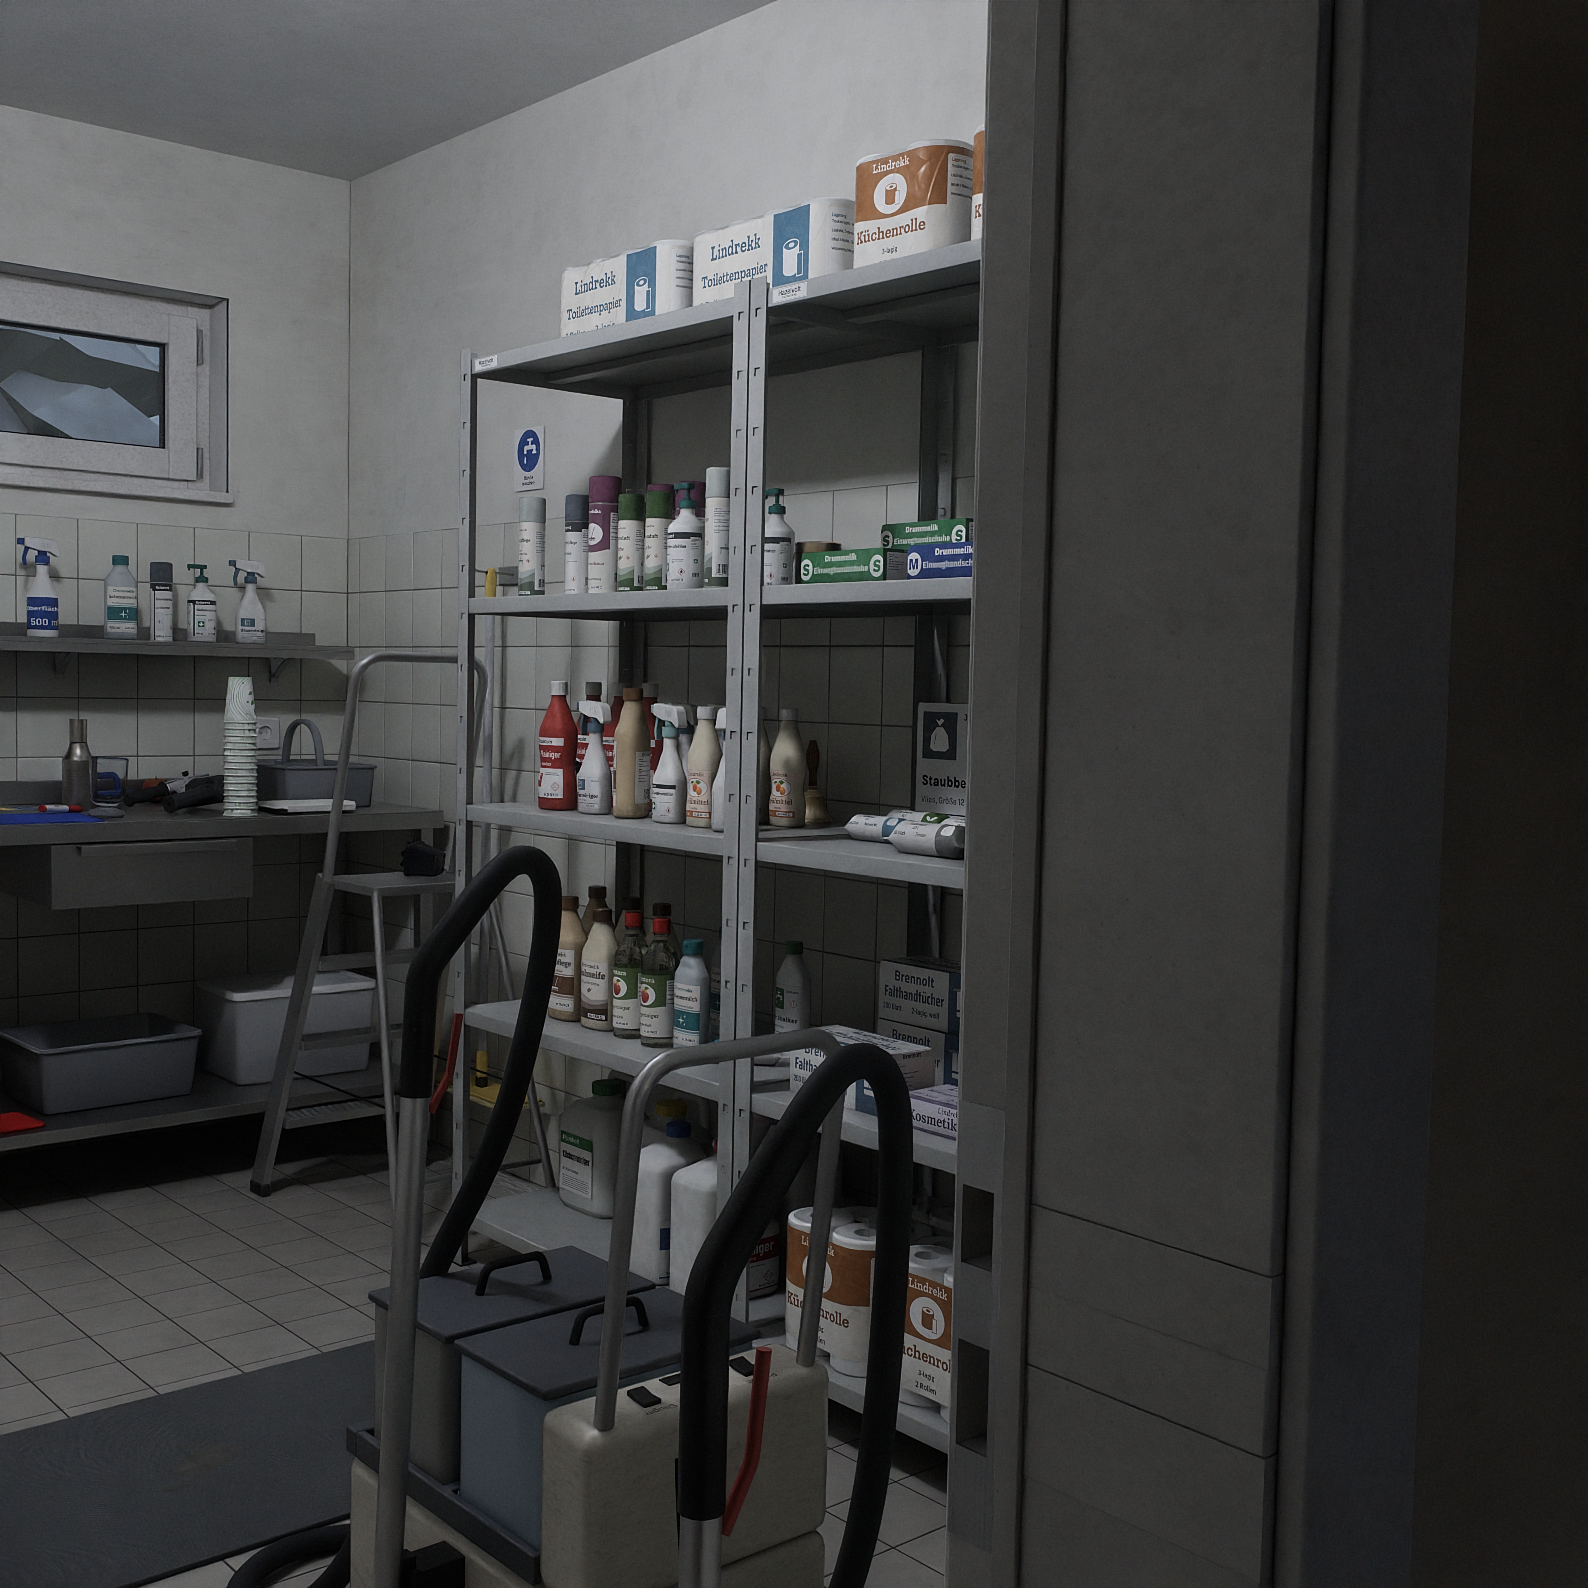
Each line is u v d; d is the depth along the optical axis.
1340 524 0.593
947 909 3.305
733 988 3.051
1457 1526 0.709
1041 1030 0.689
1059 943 0.682
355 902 5.079
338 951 5.041
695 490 3.530
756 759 2.990
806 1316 2.025
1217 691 0.624
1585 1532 0.786
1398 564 0.613
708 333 3.335
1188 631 0.633
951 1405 0.730
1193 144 0.626
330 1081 4.582
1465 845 0.681
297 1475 2.752
